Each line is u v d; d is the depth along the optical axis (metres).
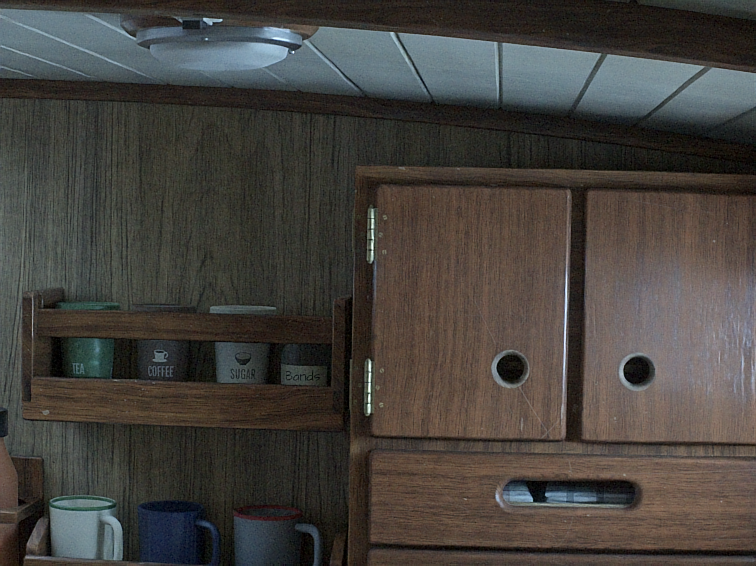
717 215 1.486
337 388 1.634
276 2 0.851
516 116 1.727
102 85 1.769
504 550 1.532
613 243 1.496
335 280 1.756
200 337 1.665
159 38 1.051
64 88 1.773
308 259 1.758
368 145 1.748
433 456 1.519
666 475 1.498
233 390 1.644
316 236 1.757
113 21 1.162
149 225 1.774
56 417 1.663
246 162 1.761
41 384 1.663
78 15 1.132
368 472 1.542
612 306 1.498
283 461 1.768
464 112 1.733
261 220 1.762
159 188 1.771
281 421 1.640
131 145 1.773
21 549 1.789
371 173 1.532
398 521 1.524
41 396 1.664
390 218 1.515
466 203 1.508
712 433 1.493
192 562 1.700
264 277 1.763
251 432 1.770
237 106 1.756
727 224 1.485
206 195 1.767
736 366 1.489
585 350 1.502
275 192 1.759
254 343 1.696
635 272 1.495
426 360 1.516
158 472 1.782
